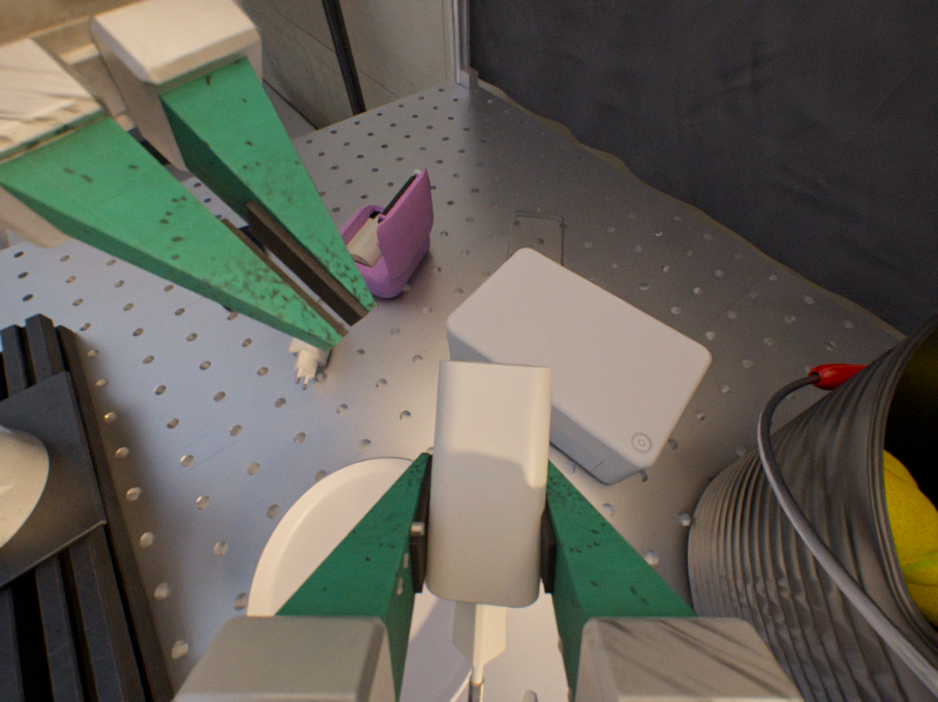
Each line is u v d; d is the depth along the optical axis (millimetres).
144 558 319
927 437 289
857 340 434
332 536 319
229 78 67
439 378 85
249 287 68
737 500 249
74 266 496
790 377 409
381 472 347
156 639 288
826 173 411
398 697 63
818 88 380
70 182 55
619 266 495
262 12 1713
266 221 72
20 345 387
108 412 388
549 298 349
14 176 52
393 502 82
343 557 67
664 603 57
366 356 423
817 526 165
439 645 280
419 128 673
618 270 492
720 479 310
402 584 64
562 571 69
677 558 318
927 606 255
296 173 73
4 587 275
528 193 576
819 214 436
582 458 334
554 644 288
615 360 314
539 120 790
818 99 385
